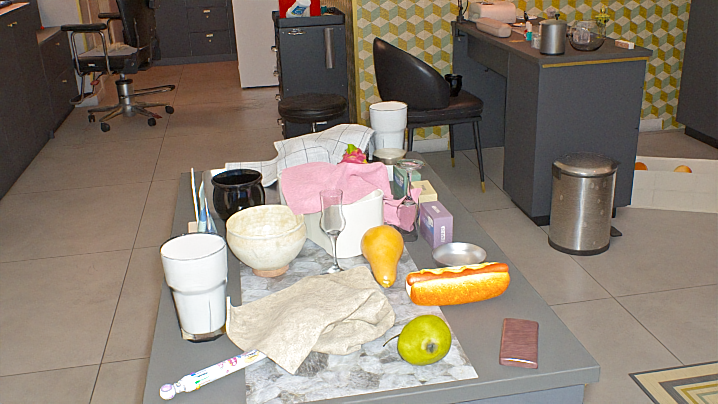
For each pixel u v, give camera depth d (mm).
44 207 3675
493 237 3110
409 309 1008
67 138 4879
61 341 2468
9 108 3956
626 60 2941
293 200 1184
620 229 3132
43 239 3293
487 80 4135
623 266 2810
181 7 7055
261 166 1562
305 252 1195
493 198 3533
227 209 1239
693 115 4181
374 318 923
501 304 1013
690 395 2049
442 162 4078
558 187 2877
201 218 1121
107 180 4029
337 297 958
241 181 1310
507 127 3331
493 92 4168
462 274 1009
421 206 1222
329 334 936
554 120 2999
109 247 3180
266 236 1054
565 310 2520
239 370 890
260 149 4457
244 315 1002
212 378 860
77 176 4116
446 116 3393
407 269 1123
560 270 2801
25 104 4256
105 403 2135
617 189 3174
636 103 3036
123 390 2192
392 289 1064
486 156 4145
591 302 2564
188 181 1555
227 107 5511
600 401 2048
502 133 4273
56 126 5091
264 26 5915
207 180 1529
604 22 3183
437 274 1004
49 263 3053
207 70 6943
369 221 1164
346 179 1236
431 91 3293
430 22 3987
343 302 926
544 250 2971
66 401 2152
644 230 3112
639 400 2045
